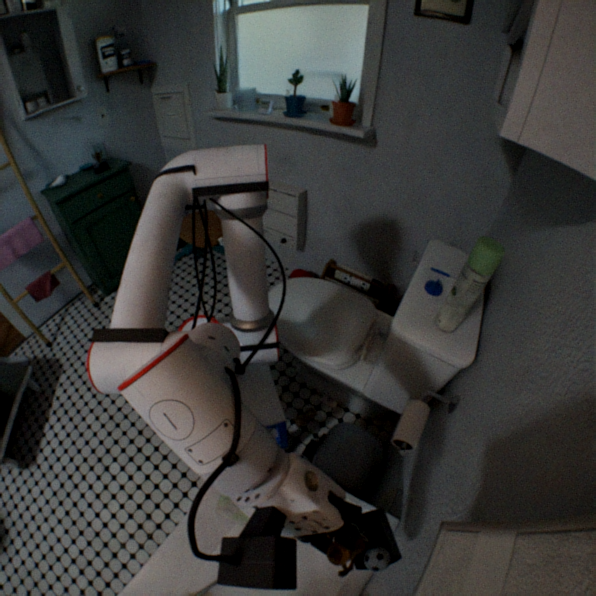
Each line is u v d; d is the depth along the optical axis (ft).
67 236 4.361
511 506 0.628
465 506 0.889
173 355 0.642
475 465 1.031
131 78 4.123
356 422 3.814
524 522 0.291
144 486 2.954
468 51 2.001
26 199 3.519
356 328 3.266
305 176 4.314
